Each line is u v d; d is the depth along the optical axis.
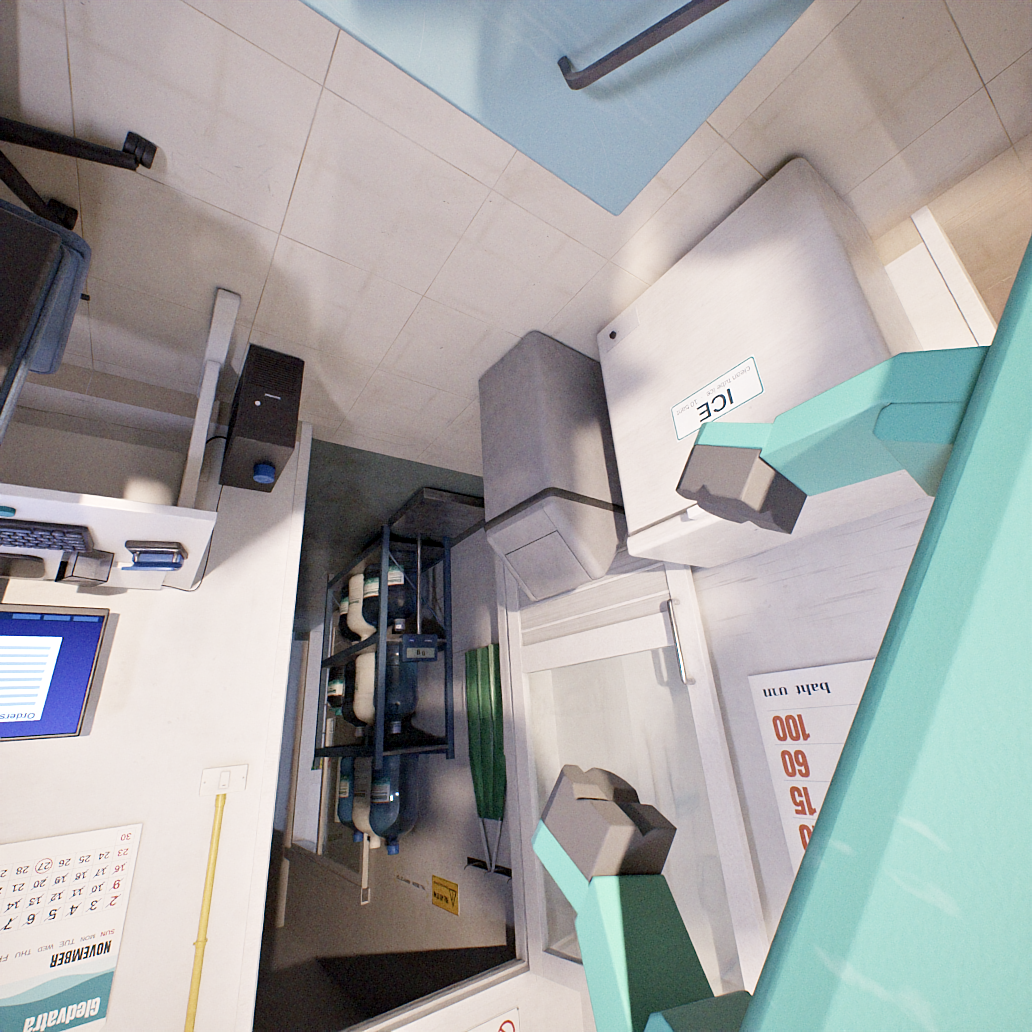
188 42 0.958
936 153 1.288
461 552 3.329
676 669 1.835
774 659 1.555
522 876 2.009
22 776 1.310
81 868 1.302
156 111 1.055
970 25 1.042
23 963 1.196
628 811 0.092
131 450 1.574
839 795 0.053
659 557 1.474
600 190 0.341
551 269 1.515
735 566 1.714
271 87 1.034
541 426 1.581
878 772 0.051
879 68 1.100
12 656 1.244
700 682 1.583
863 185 1.352
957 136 1.252
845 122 1.198
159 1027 1.294
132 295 1.469
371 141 1.145
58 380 1.664
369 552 3.370
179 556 1.316
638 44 0.242
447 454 2.480
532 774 2.046
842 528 1.460
